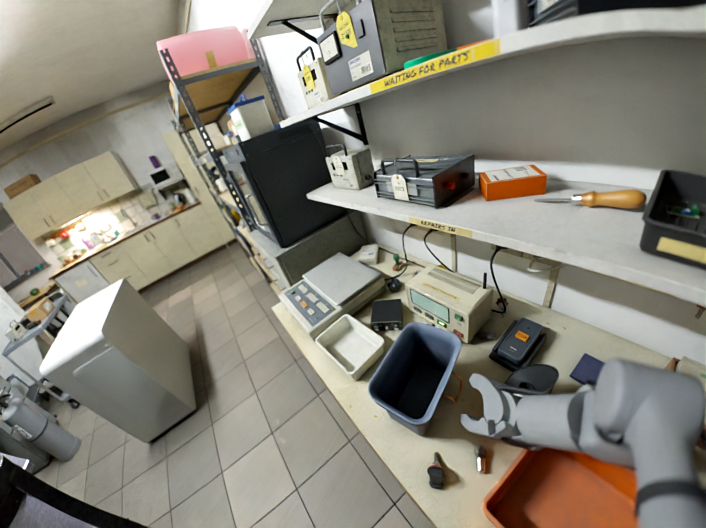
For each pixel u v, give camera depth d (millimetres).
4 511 318
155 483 1209
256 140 827
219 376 1779
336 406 1356
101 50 1797
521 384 461
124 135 3207
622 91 323
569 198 385
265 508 1019
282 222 981
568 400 248
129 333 1364
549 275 595
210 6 1291
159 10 1665
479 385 388
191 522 1016
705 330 351
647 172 348
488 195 472
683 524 70
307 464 1142
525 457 372
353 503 963
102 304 1399
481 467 395
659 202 311
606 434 180
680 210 282
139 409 1314
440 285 660
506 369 538
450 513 366
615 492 300
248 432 1358
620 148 365
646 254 256
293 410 1405
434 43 457
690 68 228
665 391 142
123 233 3471
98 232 3148
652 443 122
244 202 1200
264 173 880
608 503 293
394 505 921
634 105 319
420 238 939
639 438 134
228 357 1922
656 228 233
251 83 1411
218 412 1521
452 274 685
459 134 600
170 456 1334
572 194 412
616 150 372
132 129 3240
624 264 257
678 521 72
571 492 328
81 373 1086
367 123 839
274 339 1951
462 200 514
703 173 279
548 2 238
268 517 986
